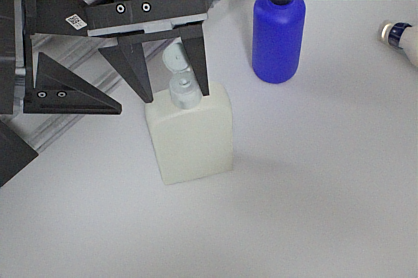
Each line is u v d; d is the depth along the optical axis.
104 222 0.620
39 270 0.593
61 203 0.635
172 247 0.602
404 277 0.575
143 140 0.678
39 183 0.650
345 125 0.679
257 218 0.616
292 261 0.588
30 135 0.663
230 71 0.731
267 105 0.699
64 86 0.424
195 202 0.630
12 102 0.419
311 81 0.717
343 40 0.753
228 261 0.591
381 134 0.670
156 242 0.605
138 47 0.505
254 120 0.688
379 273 0.578
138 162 0.661
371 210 0.617
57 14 0.474
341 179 0.639
